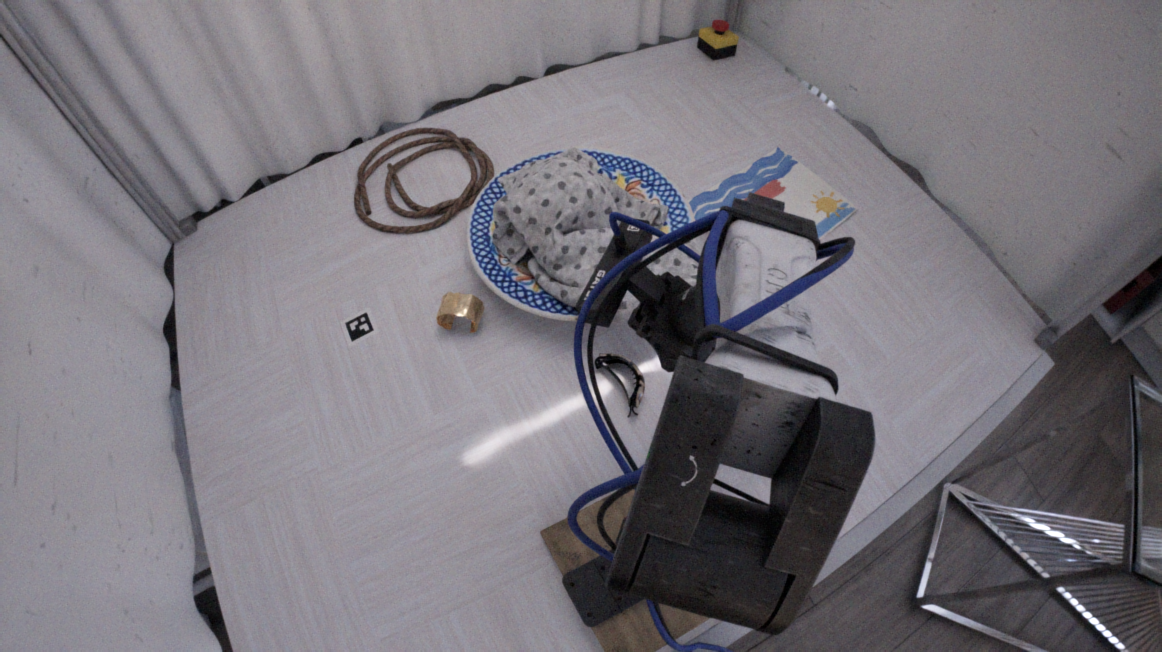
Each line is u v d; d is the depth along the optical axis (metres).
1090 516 1.262
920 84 0.816
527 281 0.742
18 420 0.368
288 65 0.792
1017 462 1.378
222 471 0.653
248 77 0.755
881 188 0.909
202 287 0.818
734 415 0.202
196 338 0.765
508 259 0.764
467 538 0.617
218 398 0.711
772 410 0.224
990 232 0.827
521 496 0.644
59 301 0.495
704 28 1.098
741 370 0.223
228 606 0.560
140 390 0.635
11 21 0.433
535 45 1.004
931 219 0.872
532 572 0.597
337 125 0.930
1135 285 1.463
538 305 0.714
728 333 0.231
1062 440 1.402
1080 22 0.500
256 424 0.690
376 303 0.790
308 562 0.596
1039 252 0.731
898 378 0.712
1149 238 0.510
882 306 0.775
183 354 0.750
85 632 0.342
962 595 0.992
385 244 0.849
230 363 0.741
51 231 0.524
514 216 0.703
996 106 0.693
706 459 0.207
